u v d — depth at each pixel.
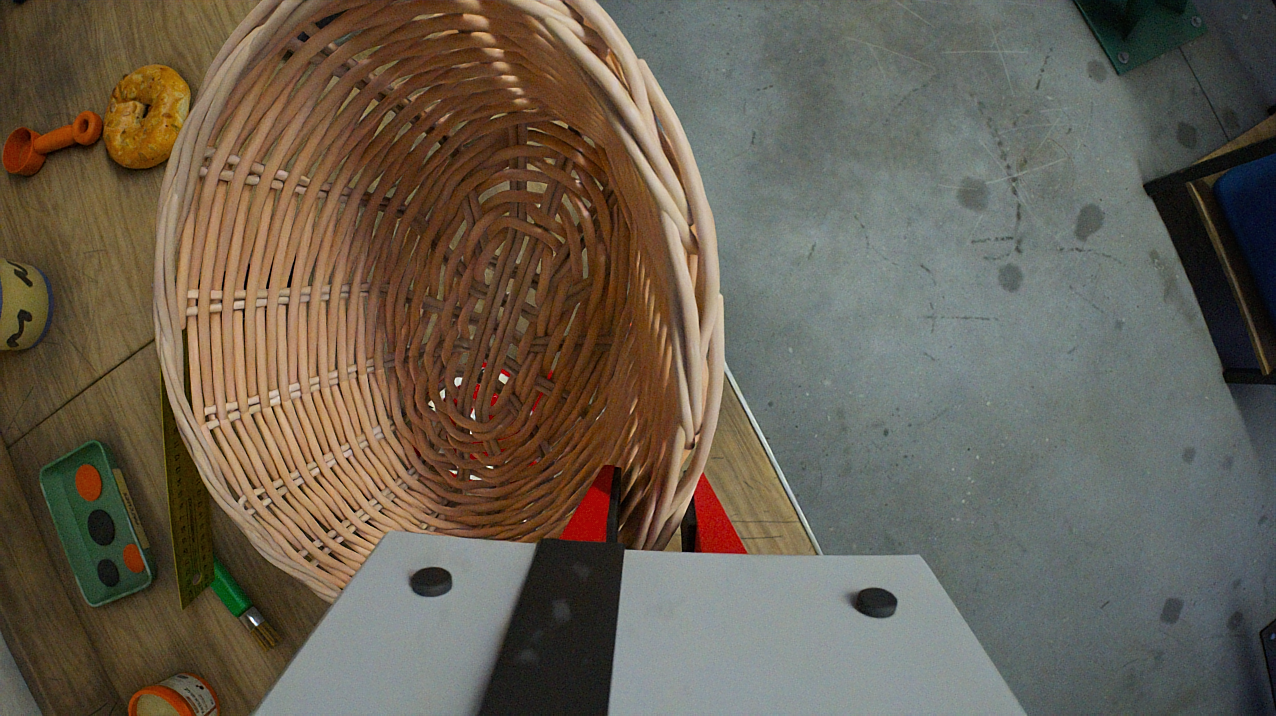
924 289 1.309
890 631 0.083
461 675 0.074
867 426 1.313
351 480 0.250
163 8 0.464
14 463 0.468
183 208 0.151
